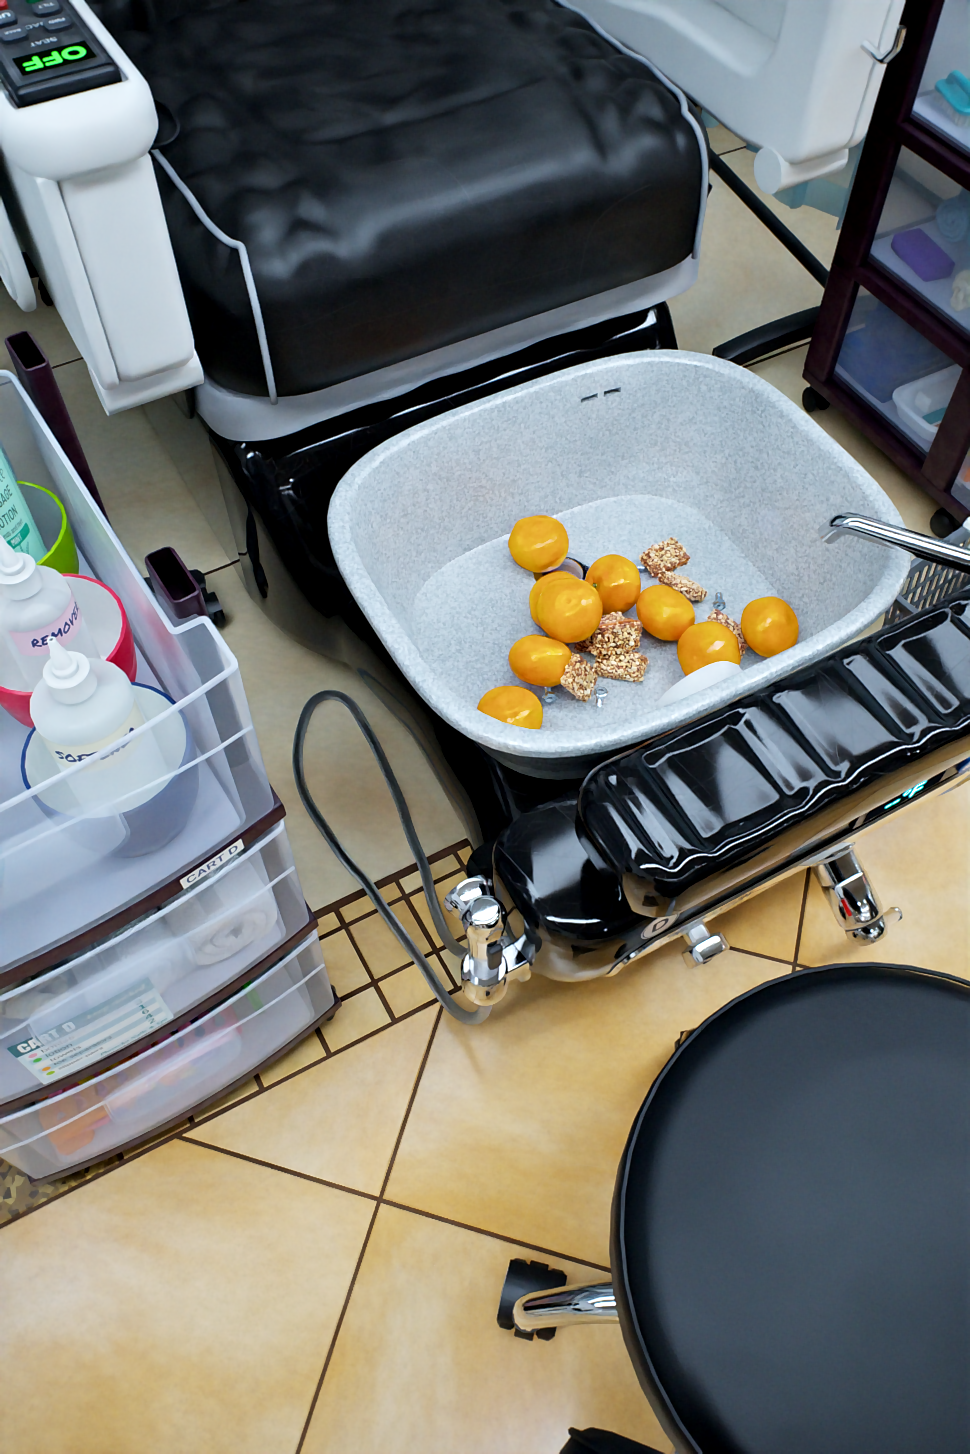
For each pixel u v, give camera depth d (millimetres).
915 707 887
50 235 827
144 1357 1018
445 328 1114
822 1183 728
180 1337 1027
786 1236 710
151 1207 1091
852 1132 746
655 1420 990
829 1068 771
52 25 788
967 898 1273
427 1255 1067
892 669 910
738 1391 665
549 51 1165
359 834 1322
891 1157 736
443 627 1223
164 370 949
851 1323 682
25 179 826
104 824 712
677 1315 689
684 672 1163
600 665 1176
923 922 1257
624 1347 1022
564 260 1123
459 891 902
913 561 1373
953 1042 782
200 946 907
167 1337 1027
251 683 1446
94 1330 1030
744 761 865
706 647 1133
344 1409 995
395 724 1410
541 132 1070
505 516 1283
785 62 1080
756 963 1231
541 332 1224
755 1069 773
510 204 1060
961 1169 732
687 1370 674
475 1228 1081
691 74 1207
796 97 1086
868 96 1098
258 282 999
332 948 1242
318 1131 1132
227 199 1021
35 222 886
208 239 1004
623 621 1170
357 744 1393
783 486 1210
